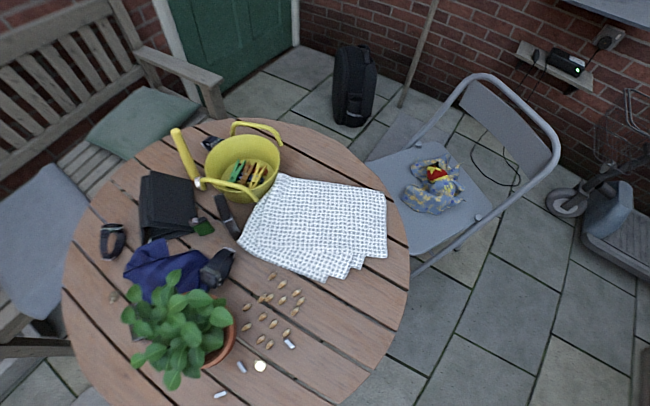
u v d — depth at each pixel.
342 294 0.525
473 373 1.073
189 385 0.425
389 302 0.521
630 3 0.876
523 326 1.175
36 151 0.903
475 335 1.155
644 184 1.417
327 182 0.625
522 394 1.025
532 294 1.253
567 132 1.507
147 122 0.974
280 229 0.560
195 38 1.369
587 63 1.142
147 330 0.306
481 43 1.436
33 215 0.850
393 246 0.577
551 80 1.354
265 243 0.539
